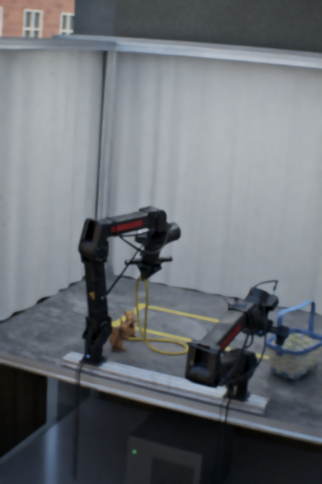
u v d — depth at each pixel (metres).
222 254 3.288
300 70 2.997
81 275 3.399
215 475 2.824
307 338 2.607
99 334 2.437
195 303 3.197
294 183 3.104
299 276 3.168
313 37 2.963
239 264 3.274
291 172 3.099
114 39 2.733
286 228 3.153
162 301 3.195
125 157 3.379
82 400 3.755
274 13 3.006
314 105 2.999
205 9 3.118
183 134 3.247
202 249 3.318
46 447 3.142
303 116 3.034
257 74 3.065
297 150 3.072
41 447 3.138
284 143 3.076
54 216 3.094
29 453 3.083
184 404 2.335
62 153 3.070
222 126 3.175
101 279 2.396
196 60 3.165
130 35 3.275
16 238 2.885
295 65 2.944
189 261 3.357
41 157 2.936
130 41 2.710
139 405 3.627
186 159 3.269
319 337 2.565
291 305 3.209
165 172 3.325
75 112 3.115
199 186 3.265
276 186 3.125
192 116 3.222
